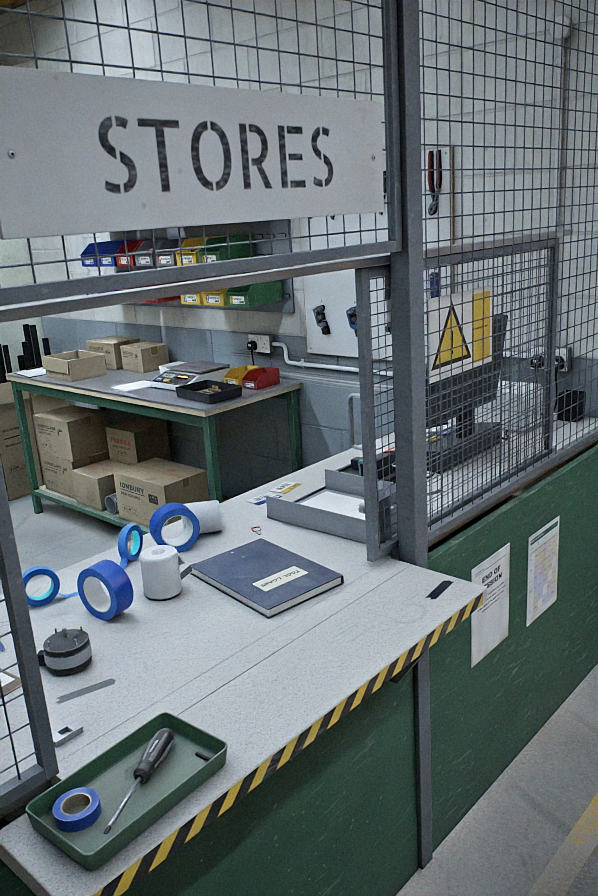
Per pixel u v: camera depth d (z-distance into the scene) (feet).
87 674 4.653
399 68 4.900
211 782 3.695
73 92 3.255
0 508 3.325
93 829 3.433
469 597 5.262
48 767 3.713
